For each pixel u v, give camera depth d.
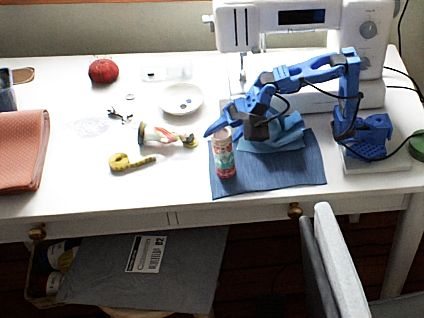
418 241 1.302
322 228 0.845
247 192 1.064
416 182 1.117
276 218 1.178
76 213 1.009
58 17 1.435
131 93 1.269
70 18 1.442
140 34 1.508
